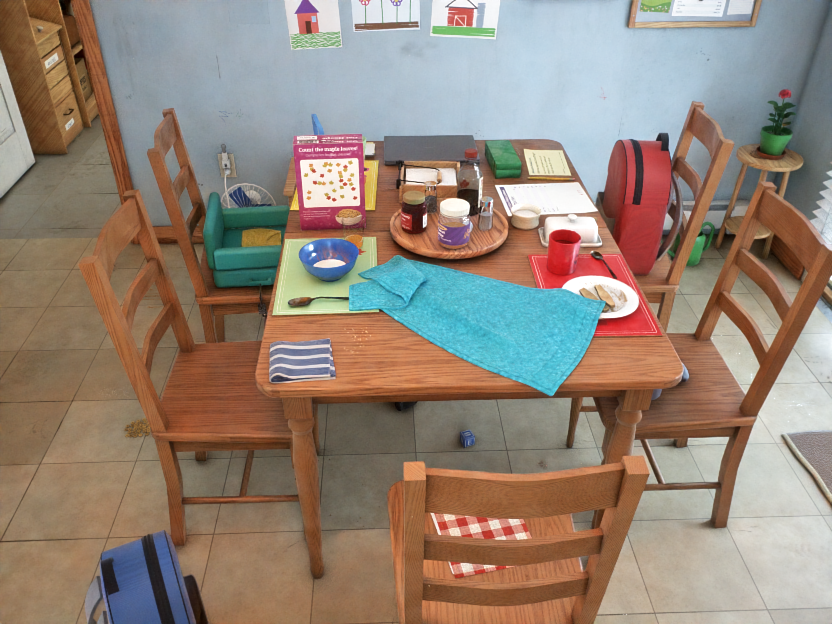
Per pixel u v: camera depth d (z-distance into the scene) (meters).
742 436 1.978
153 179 3.400
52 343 2.918
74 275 3.336
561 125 3.340
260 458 2.413
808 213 3.270
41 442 2.468
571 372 1.610
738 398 1.993
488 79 3.206
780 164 3.123
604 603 1.985
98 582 1.629
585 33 3.114
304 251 1.917
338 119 3.277
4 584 2.024
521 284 1.905
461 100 3.253
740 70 3.235
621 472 1.119
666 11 3.069
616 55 3.173
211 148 3.328
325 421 2.559
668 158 2.328
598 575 1.296
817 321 3.078
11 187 4.086
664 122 3.355
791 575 2.063
